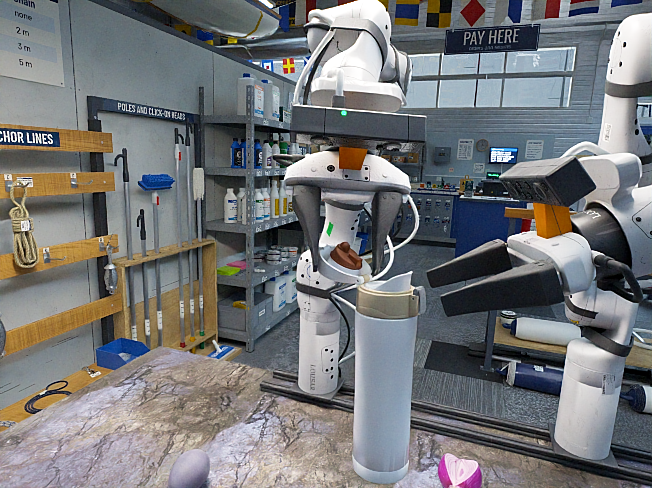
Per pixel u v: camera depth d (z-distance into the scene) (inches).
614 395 29.98
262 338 128.92
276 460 31.07
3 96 67.73
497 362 118.76
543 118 323.27
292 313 150.64
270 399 38.89
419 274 209.69
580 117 314.91
